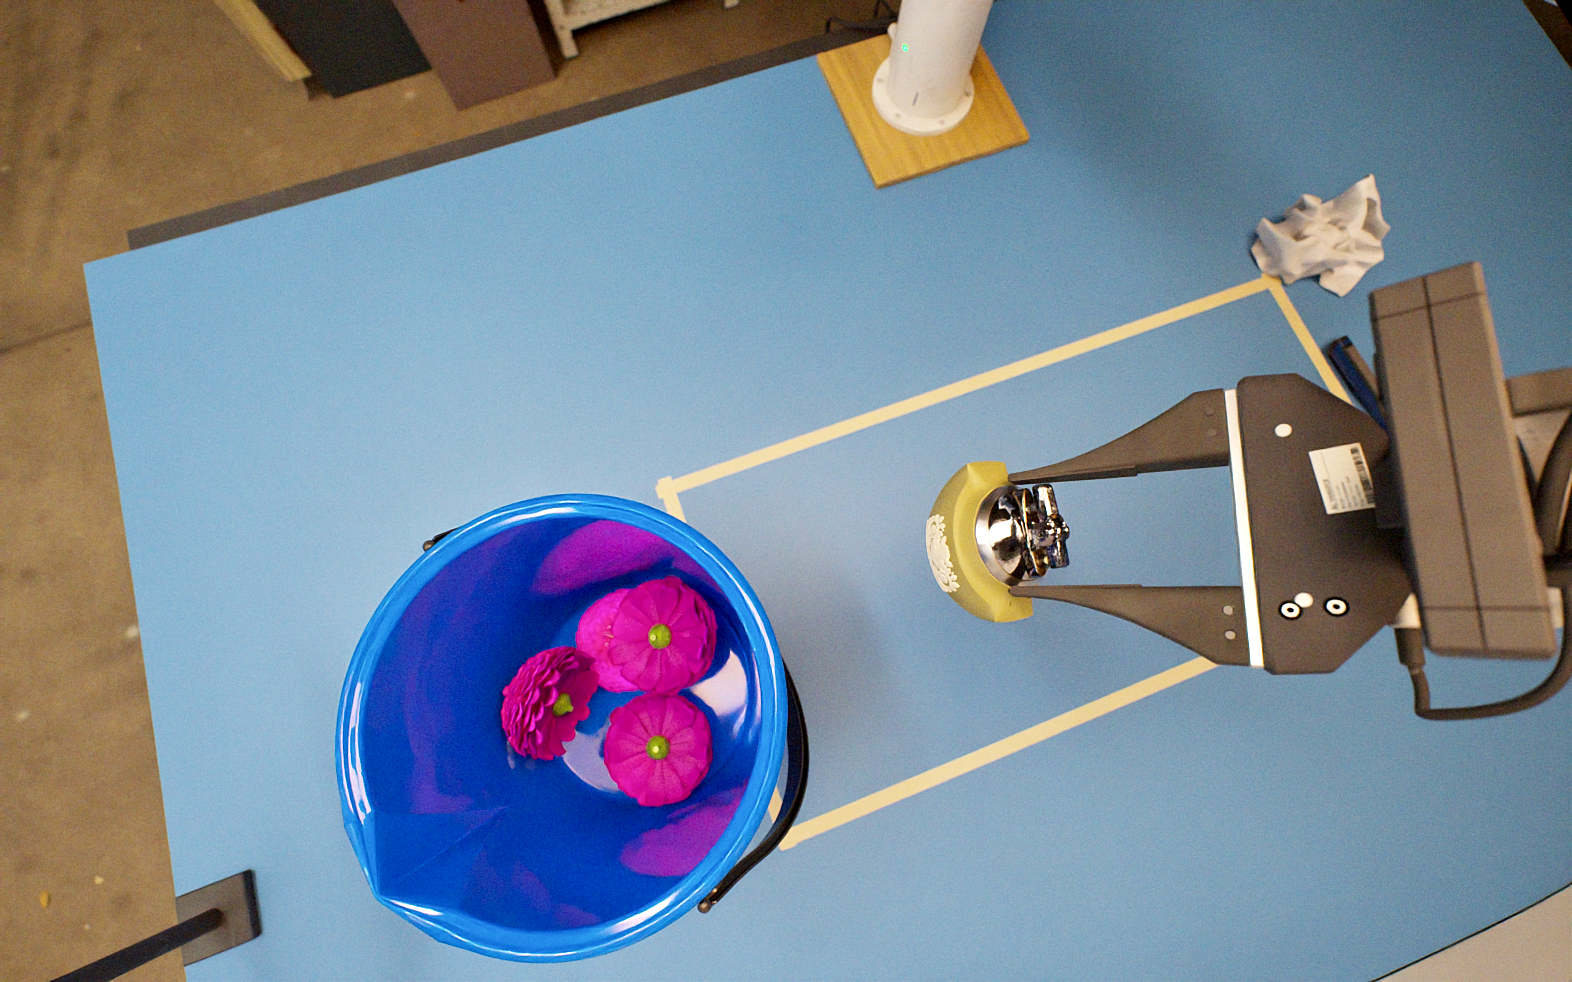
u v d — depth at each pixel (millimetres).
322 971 586
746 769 425
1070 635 654
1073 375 718
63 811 1264
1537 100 804
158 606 658
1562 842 613
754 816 368
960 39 670
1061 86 806
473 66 1542
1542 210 767
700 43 1680
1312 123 794
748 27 1692
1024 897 600
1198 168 779
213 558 669
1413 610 254
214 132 1611
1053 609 660
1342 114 797
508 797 502
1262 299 740
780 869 605
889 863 607
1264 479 283
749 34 1687
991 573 349
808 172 776
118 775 1279
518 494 685
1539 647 176
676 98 799
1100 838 612
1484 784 624
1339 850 611
